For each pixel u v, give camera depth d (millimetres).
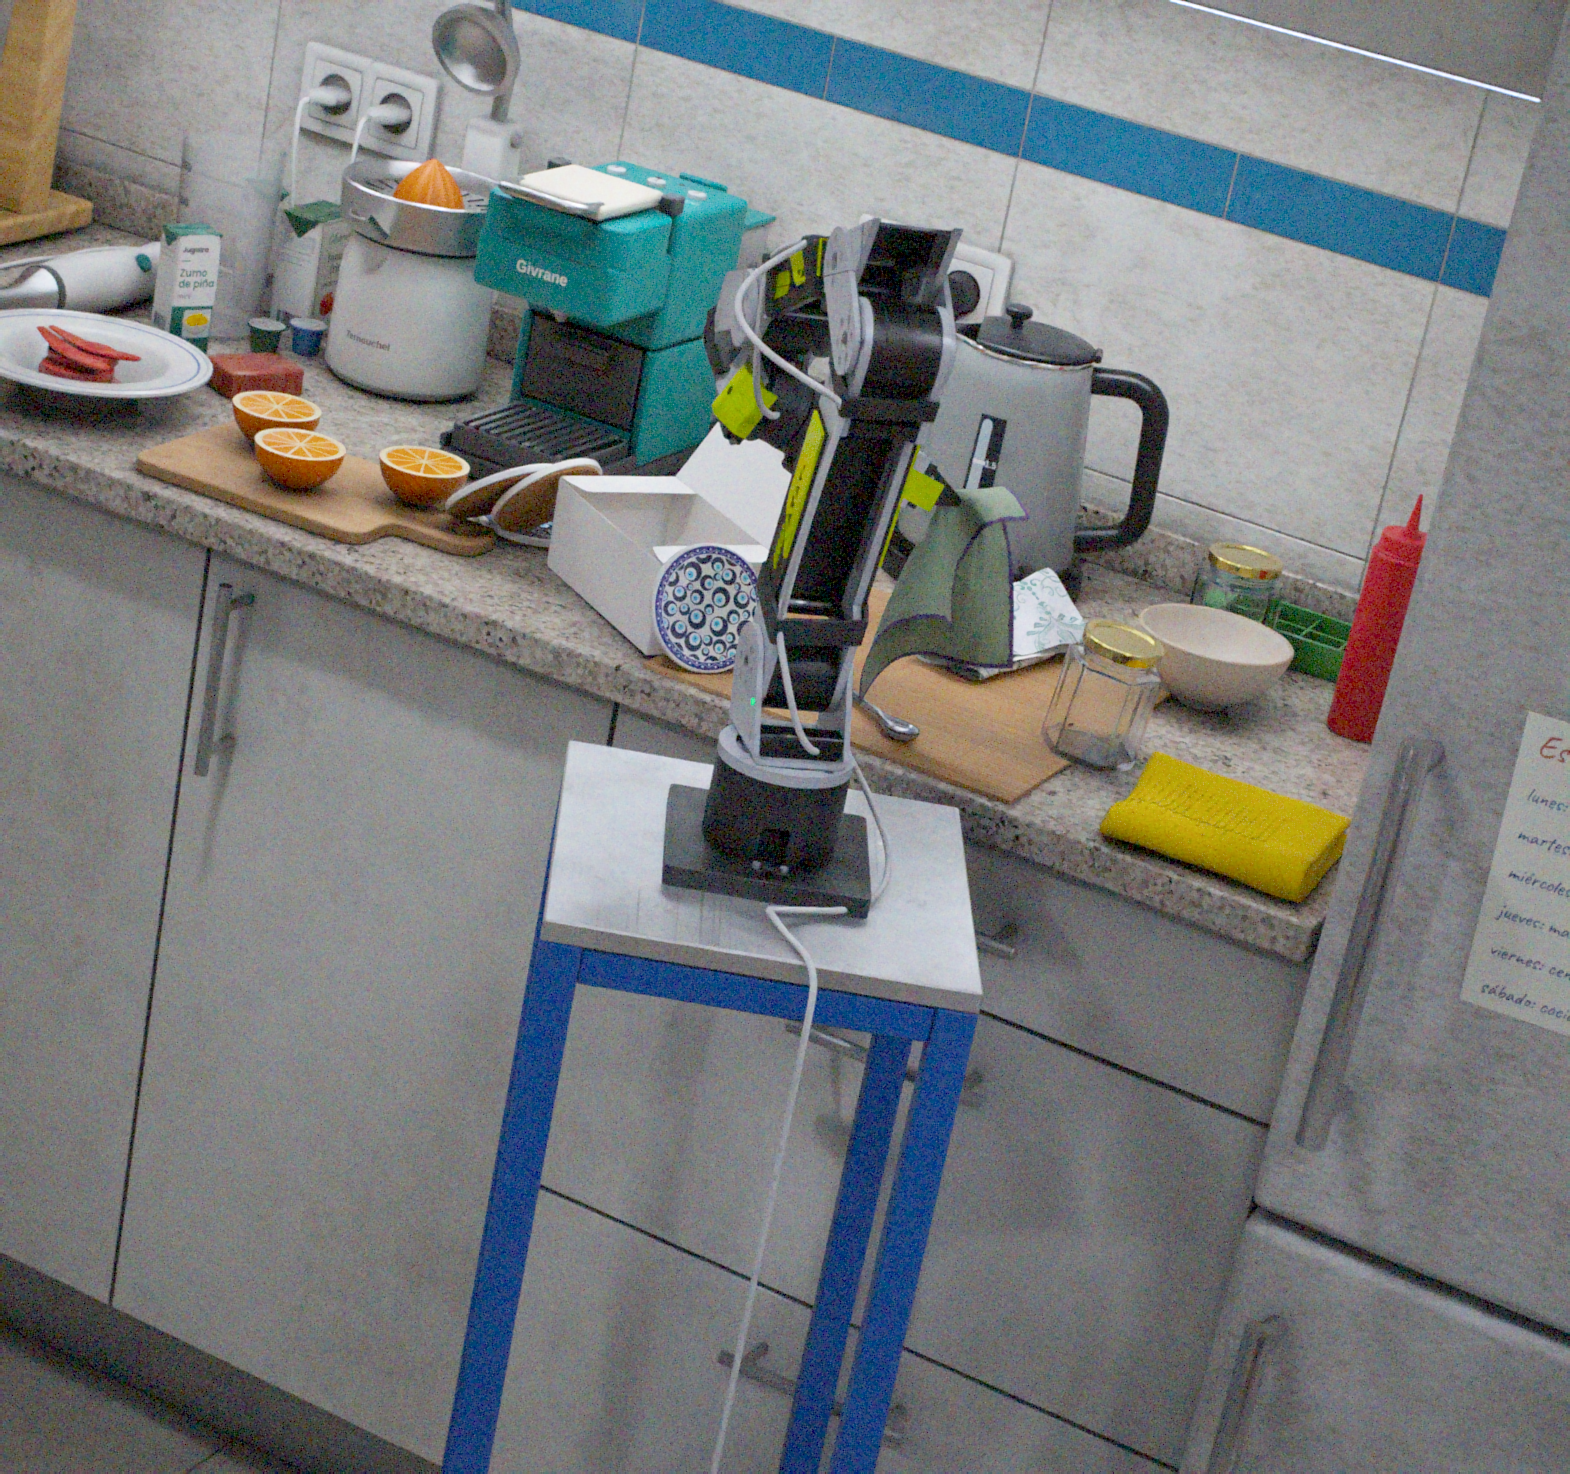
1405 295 2999
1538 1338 2444
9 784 3093
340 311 3236
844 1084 2767
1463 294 2975
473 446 3054
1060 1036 2666
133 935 3070
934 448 3011
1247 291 3063
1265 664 2825
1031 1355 2749
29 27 3390
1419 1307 2474
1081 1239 2702
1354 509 3067
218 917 3020
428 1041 2948
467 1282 2993
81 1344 3319
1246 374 3083
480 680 2832
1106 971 2634
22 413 3005
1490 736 2345
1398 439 3034
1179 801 2622
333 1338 3079
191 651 2962
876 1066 2629
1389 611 2835
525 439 3048
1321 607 3088
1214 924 2538
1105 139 3089
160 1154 3119
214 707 2914
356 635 2878
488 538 2899
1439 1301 2469
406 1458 3167
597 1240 2918
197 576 2939
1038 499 2990
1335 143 2993
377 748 2897
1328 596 3083
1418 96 2950
